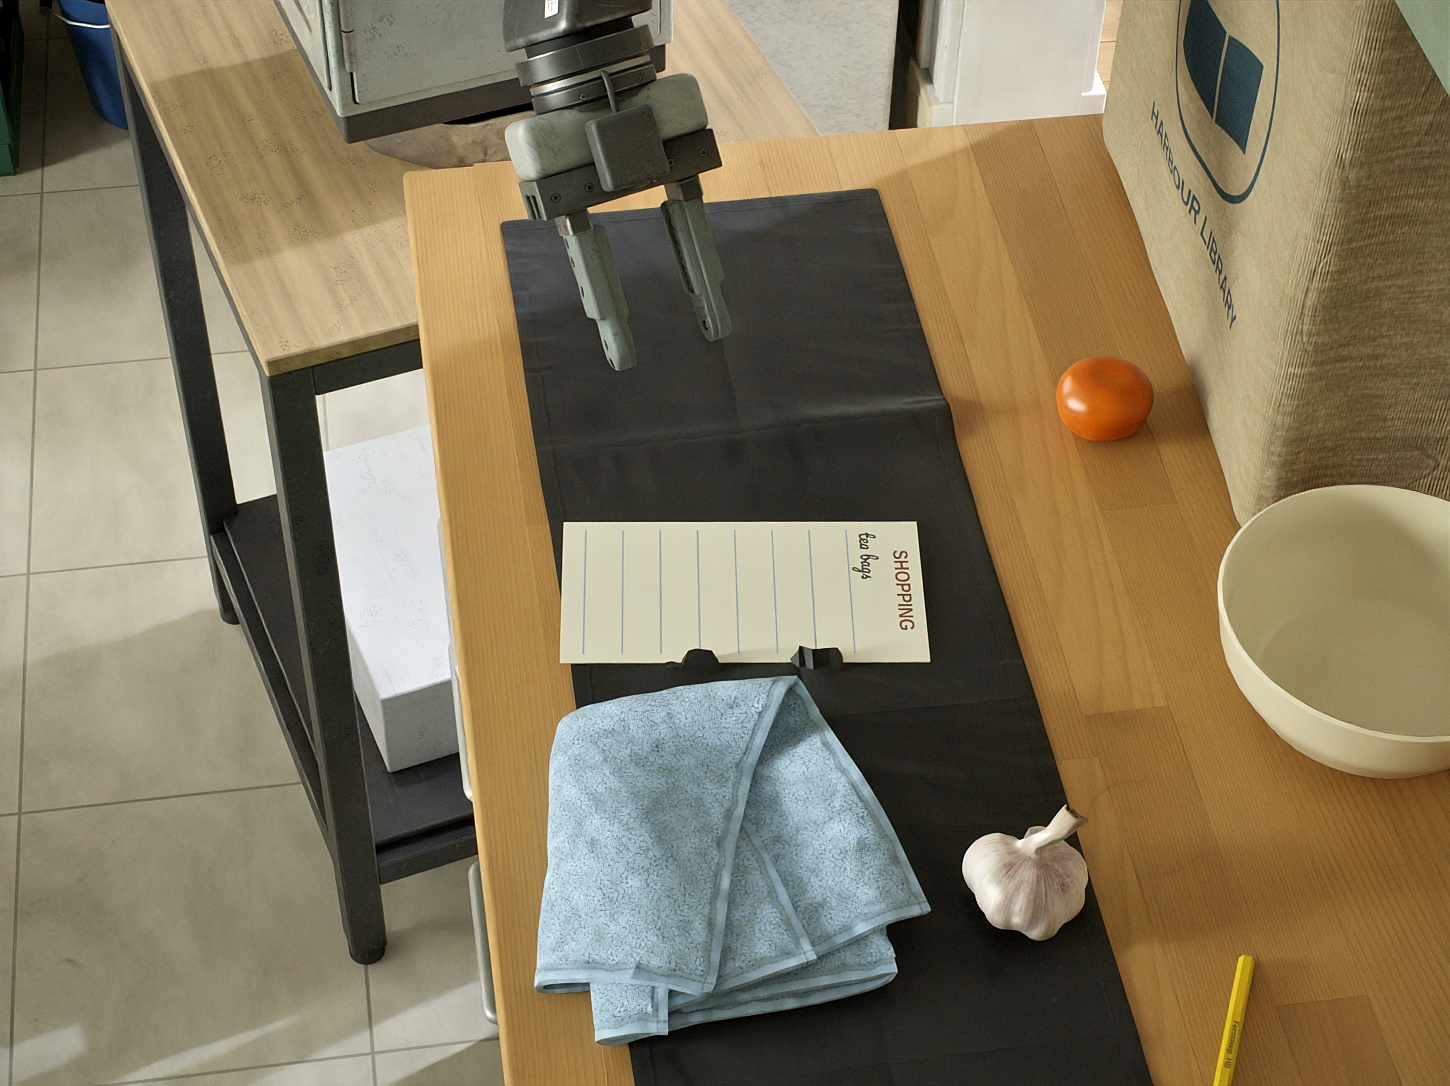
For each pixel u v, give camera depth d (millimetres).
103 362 2809
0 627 2545
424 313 1508
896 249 1555
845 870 1207
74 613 2560
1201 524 1404
